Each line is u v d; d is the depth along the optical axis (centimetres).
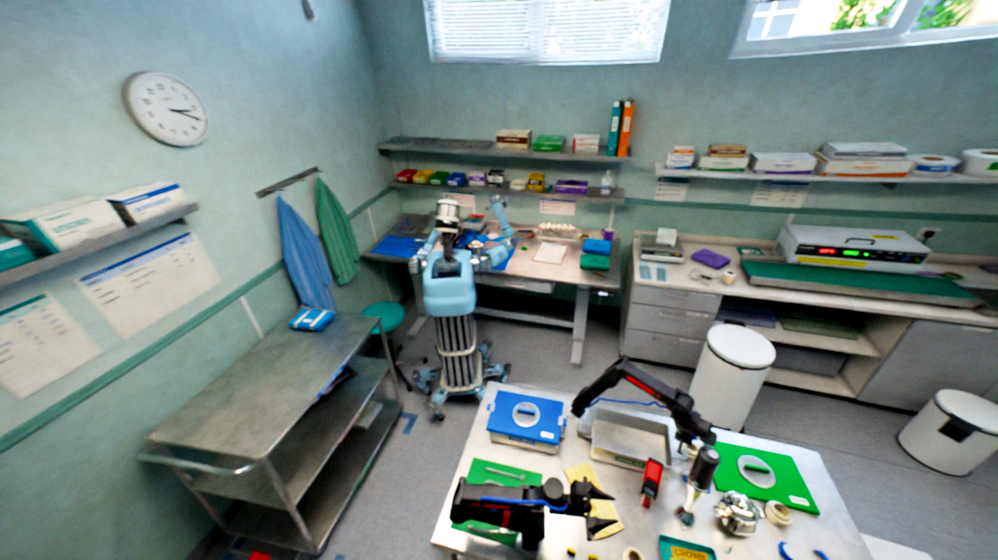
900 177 237.2
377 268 334.6
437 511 226.8
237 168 202.2
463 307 222.2
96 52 151.4
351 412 218.4
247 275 214.0
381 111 316.3
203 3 182.9
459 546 135.3
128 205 152.3
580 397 166.8
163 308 177.6
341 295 291.7
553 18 256.2
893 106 240.3
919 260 247.1
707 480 123.0
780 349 288.1
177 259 180.2
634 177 293.9
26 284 141.1
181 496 199.5
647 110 268.1
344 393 229.6
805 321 286.6
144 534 187.6
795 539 138.0
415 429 270.5
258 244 218.1
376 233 327.0
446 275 218.3
